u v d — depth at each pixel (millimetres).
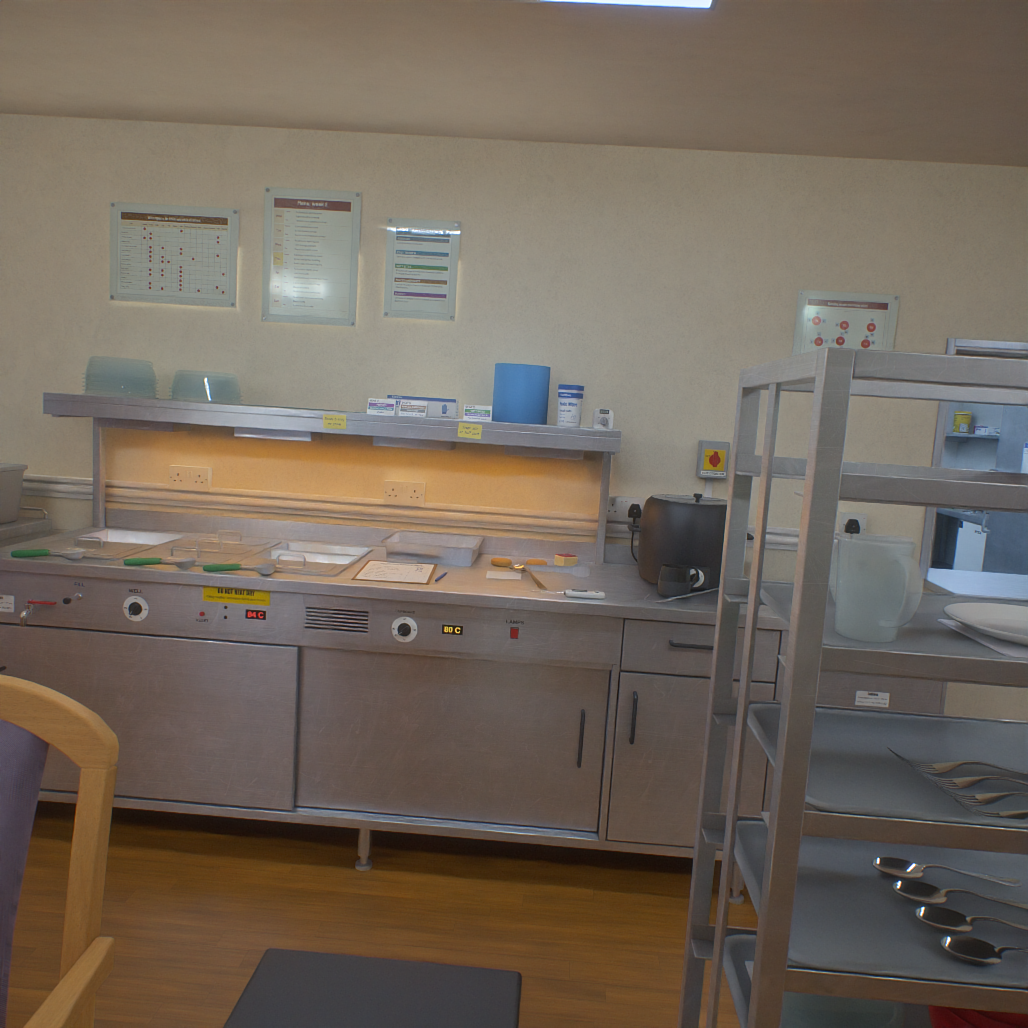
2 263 3171
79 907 1252
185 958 2193
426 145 3043
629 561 3135
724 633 1131
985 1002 830
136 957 2185
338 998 1139
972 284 3003
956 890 1006
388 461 3183
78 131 3100
